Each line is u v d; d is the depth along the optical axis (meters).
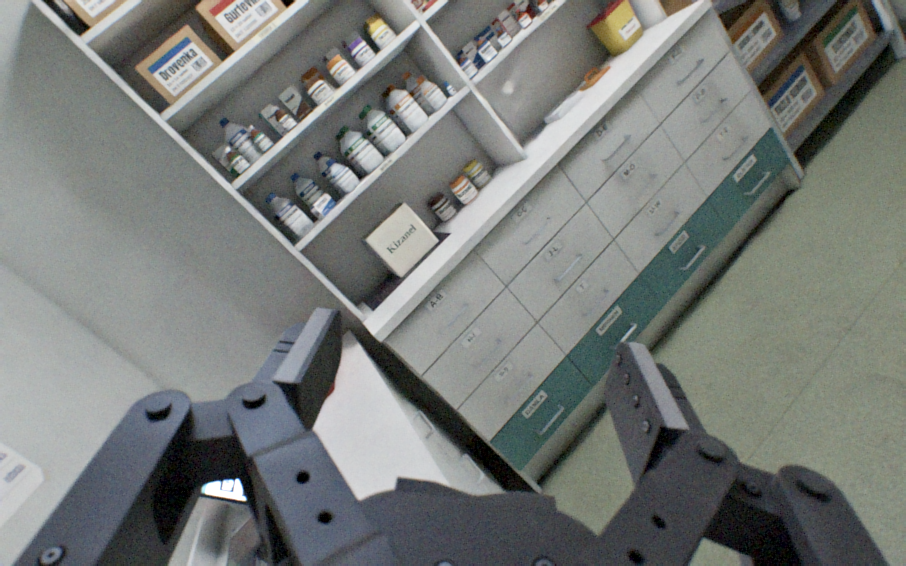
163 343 1.775
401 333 1.582
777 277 1.843
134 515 0.083
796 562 0.099
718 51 1.871
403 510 0.086
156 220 1.724
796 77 2.159
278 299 1.888
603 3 2.154
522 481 1.962
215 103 1.696
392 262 1.793
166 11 1.559
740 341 1.742
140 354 1.755
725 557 1.270
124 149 1.670
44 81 1.578
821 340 1.534
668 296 1.925
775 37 2.116
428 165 1.999
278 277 1.879
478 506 0.088
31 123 1.579
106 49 1.477
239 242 1.820
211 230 1.785
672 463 0.099
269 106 1.714
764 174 2.004
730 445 1.484
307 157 1.843
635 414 0.125
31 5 1.545
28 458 1.040
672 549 0.077
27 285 1.611
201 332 1.812
